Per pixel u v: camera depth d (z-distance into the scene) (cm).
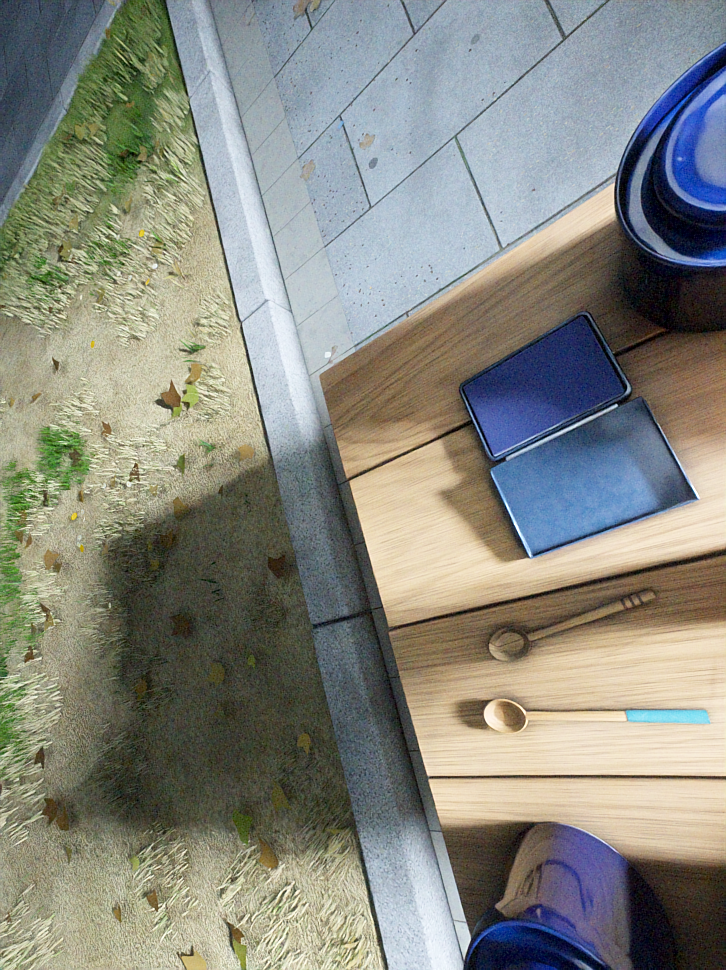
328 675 118.4
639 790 26.9
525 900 23.4
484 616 32.8
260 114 164.0
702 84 19.2
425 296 121.1
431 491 35.8
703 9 89.1
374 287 130.9
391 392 38.5
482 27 115.8
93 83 218.0
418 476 36.6
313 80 149.6
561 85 103.7
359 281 134.2
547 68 105.7
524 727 30.1
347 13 142.4
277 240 155.4
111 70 206.6
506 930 23.5
